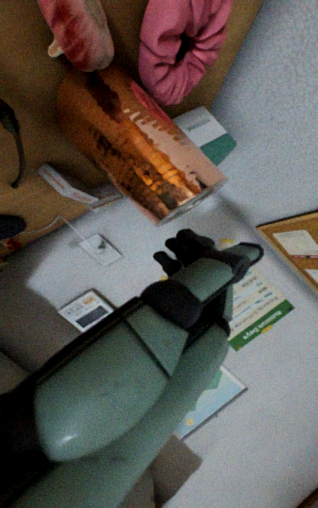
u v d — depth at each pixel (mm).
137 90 151
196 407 495
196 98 270
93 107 146
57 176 224
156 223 196
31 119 166
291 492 540
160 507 447
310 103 227
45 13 94
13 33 112
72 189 232
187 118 284
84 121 155
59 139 203
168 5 126
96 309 445
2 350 428
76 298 455
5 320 430
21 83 137
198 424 495
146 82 176
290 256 485
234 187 445
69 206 368
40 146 198
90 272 462
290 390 544
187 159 150
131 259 478
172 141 149
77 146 188
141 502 382
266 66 230
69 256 455
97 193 347
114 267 471
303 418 550
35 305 441
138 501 379
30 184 245
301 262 472
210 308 66
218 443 507
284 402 541
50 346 445
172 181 153
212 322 58
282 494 535
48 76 142
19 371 412
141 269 482
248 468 520
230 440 513
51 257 448
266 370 533
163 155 148
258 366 530
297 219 369
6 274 432
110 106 144
